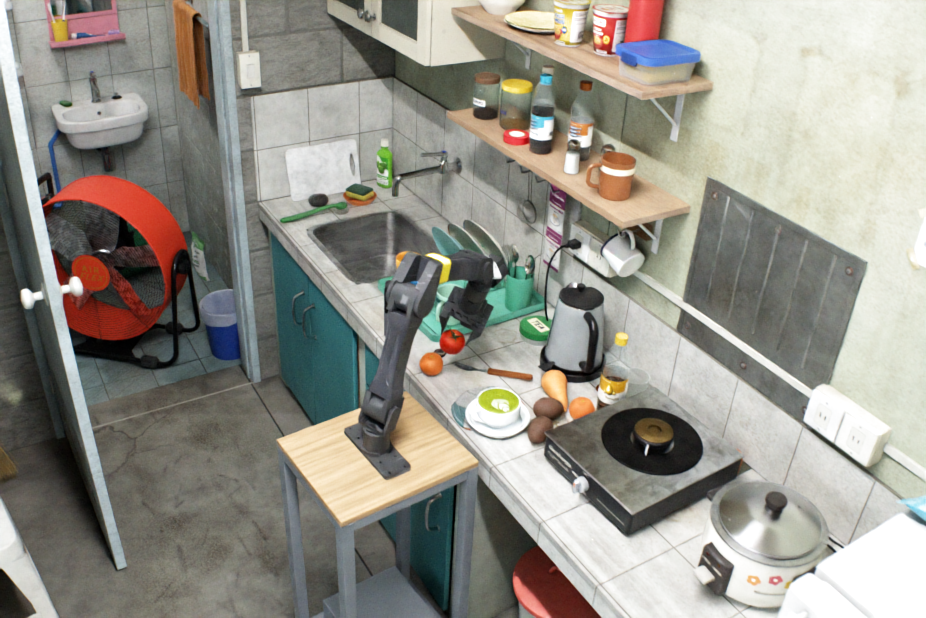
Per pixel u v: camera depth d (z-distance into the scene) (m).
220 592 2.621
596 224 2.365
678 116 1.989
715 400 2.097
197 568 2.695
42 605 2.312
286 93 3.003
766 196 1.824
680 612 1.667
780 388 1.908
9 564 2.204
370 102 3.194
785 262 1.814
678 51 1.840
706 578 1.655
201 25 3.330
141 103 3.988
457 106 2.860
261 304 3.377
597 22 1.963
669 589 1.717
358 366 2.714
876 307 1.645
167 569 2.682
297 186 3.152
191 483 3.019
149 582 2.633
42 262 2.072
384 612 2.296
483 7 2.304
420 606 2.320
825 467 1.835
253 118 2.983
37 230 2.029
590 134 2.188
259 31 2.856
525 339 2.447
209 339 3.636
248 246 3.225
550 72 2.241
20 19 3.695
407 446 2.029
